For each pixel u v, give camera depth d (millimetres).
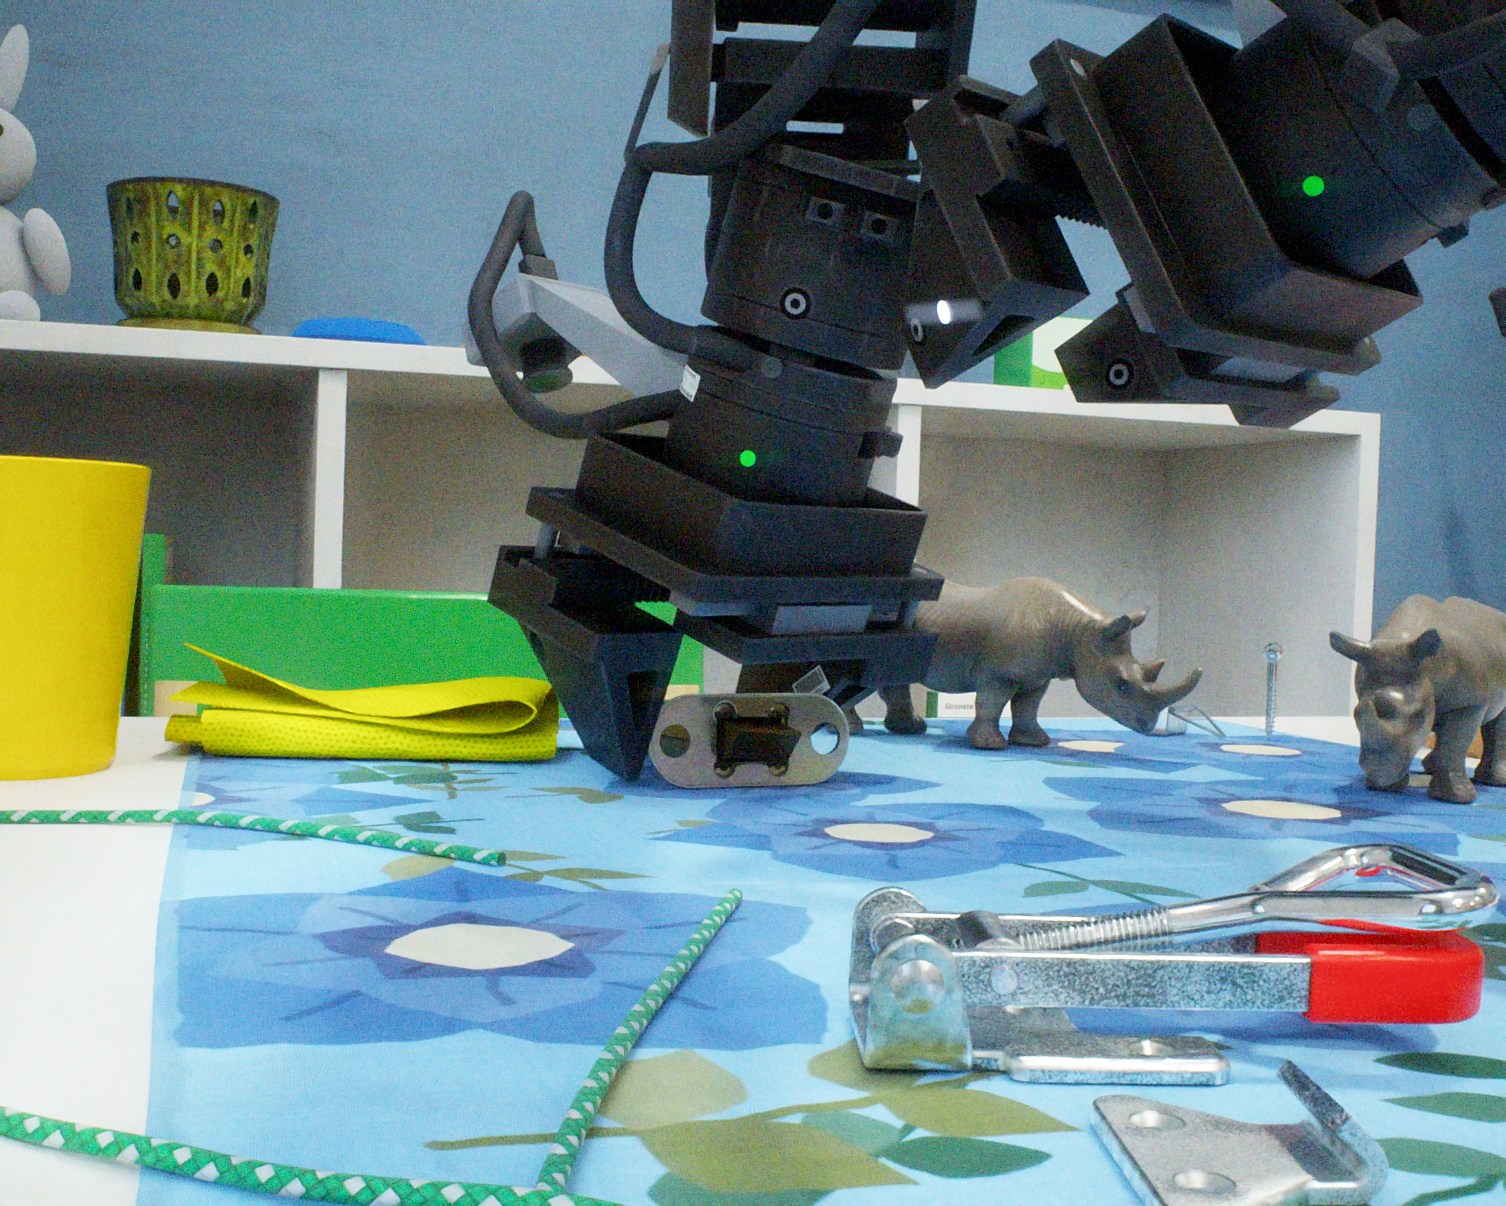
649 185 1418
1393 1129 192
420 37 1351
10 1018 219
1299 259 334
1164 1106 190
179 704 877
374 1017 225
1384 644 447
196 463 1293
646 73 1413
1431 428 1688
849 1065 212
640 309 414
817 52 326
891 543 450
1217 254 320
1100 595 1552
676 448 433
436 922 282
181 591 891
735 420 419
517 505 1375
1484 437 1710
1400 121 311
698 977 253
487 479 1366
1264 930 220
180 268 1130
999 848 373
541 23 1382
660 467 416
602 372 1100
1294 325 349
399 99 1348
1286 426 416
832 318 410
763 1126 188
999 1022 223
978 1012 227
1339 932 214
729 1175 173
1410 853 230
